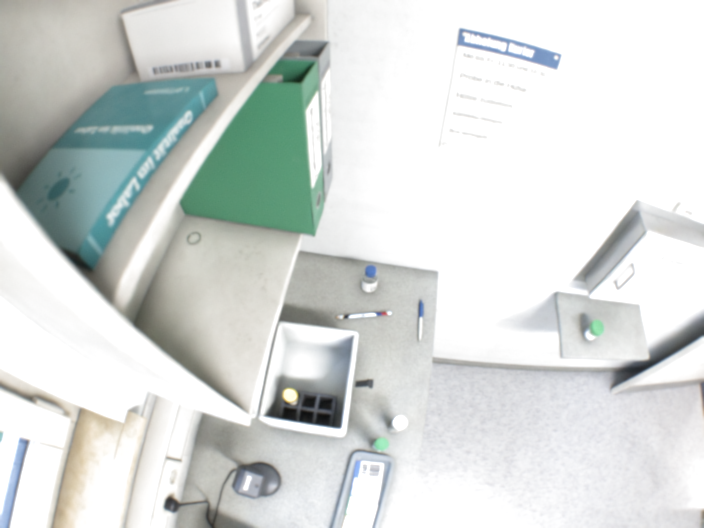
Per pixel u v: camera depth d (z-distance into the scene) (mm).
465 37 540
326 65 511
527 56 533
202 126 321
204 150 311
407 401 918
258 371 520
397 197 930
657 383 1460
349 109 734
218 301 589
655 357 1532
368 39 589
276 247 656
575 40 469
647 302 932
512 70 568
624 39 421
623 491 1254
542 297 1188
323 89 524
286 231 673
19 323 294
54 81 283
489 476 1469
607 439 1487
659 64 422
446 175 835
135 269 234
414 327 1051
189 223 690
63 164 265
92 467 454
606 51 459
